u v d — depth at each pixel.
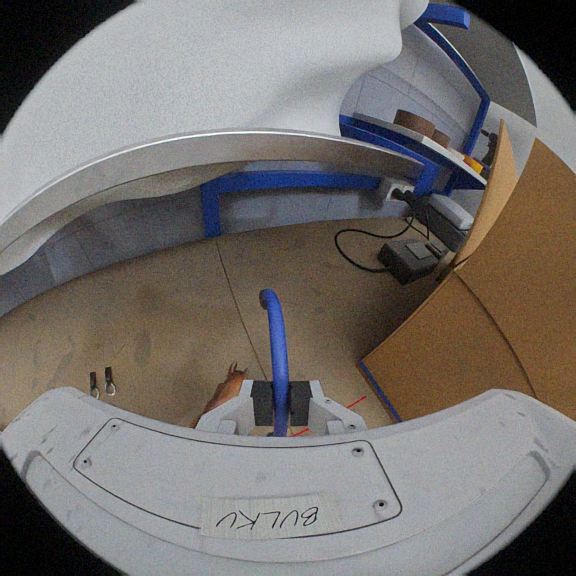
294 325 0.382
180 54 0.052
